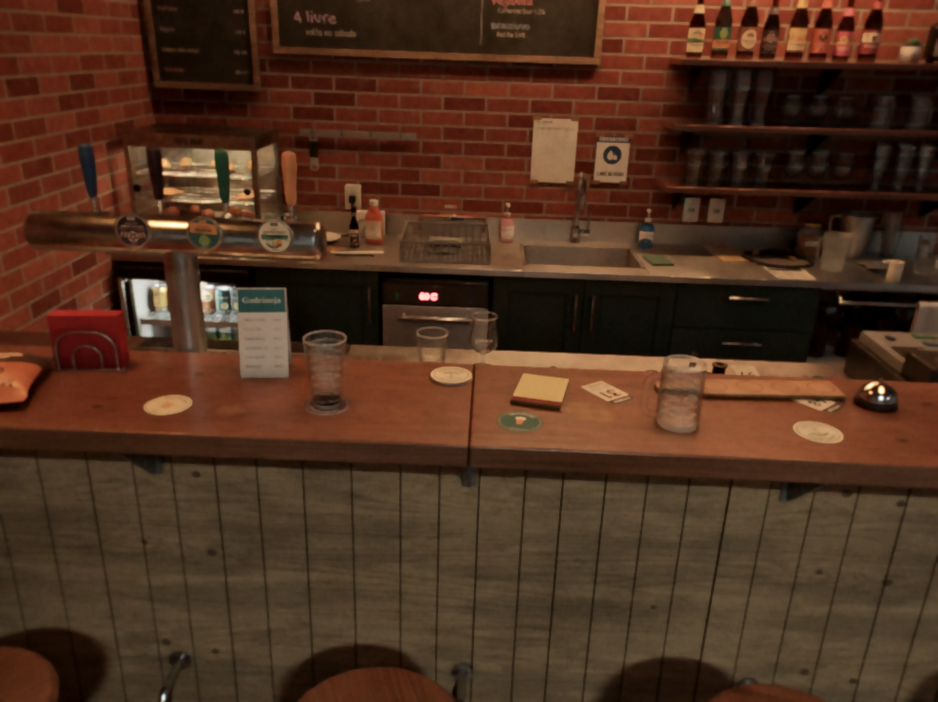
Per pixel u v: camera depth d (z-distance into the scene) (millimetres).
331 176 3803
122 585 1927
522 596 1906
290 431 1502
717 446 1500
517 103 3650
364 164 3777
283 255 1780
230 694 2045
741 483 1765
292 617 1948
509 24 3511
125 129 3452
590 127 3681
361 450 1481
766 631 1918
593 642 1948
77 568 1911
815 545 1823
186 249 1778
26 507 1850
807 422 1608
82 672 2033
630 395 1704
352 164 3779
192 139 3286
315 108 3687
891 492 1765
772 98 3610
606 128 3680
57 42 2904
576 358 2355
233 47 3584
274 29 3541
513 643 1956
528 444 1483
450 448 1474
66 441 1493
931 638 1909
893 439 1553
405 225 3642
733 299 3324
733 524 1806
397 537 1852
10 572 1922
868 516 1790
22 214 2723
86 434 1486
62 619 1971
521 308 3422
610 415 1609
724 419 1611
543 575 1880
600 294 3380
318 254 1781
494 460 1480
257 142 3322
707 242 3854
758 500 1780
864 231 3616
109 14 3282
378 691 1349
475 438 1499
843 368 2348
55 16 2887
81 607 1955
